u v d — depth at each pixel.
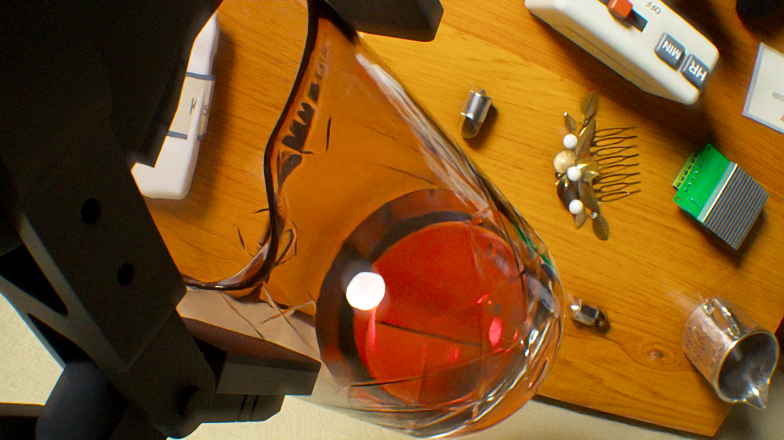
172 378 0.081
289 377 0.113
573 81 0.417
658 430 0.537
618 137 0.431
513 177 0.434
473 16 0.400
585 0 0.331
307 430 0.362
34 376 0.295
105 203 0.057
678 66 0.346
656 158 0.437
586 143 0.428
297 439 0.350
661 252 0.460
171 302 0.070
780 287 0.481
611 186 0.441
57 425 0.080
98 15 0.057
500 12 0.401
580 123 0.426
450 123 0.420
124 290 0.062
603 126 0.428
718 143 0.437
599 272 0.460
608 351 0.482
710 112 0.430
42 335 0.081
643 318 0.476
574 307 0.455
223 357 0.093
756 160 0.444
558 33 0.407
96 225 0.057
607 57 0.375
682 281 0.469
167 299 0.069
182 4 0.067
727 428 0.598
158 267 0.066
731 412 0.649
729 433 0.586
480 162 0.429
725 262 0.468
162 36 0.066
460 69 0.410
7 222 0.053
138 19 0.062
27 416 0.080
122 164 0.058
